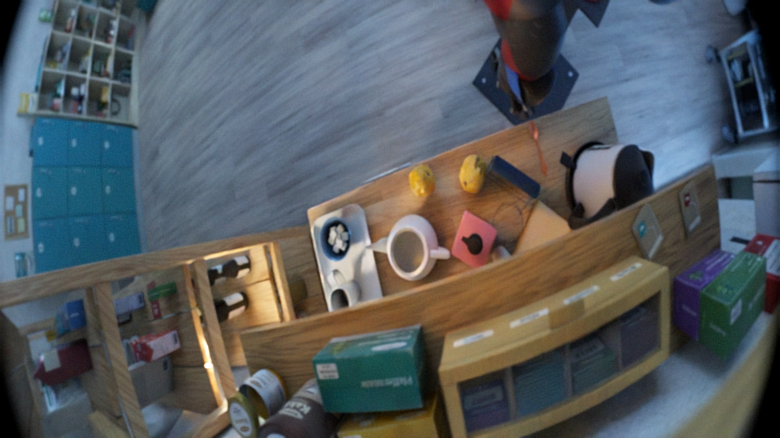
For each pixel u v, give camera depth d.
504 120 1.491
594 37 1.282
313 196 1.835
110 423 0.155
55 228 1.289
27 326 0.408
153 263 0.496
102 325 0.342
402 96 1.645
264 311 0.980
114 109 2.213
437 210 0.734
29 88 0.971
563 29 0.283
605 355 0.252
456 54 1.543
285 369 0.451
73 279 0.285
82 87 1.648
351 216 0.795
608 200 0.442
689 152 1.091
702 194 0.241
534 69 0.347
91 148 1.799
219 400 0.624
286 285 1.003
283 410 0.347
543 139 0.648
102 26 1.958
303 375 0.441
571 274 0.322
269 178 1.930
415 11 1.592
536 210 0.651
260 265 0.973
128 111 2.426
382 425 0.336
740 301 0.123
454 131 1.574
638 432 0.213
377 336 0.381
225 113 2.042
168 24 2.330
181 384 0.668
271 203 1.934
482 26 1.488
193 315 0.620
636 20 1.160
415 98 1.625
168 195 2.329
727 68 0.704
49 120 1.201
